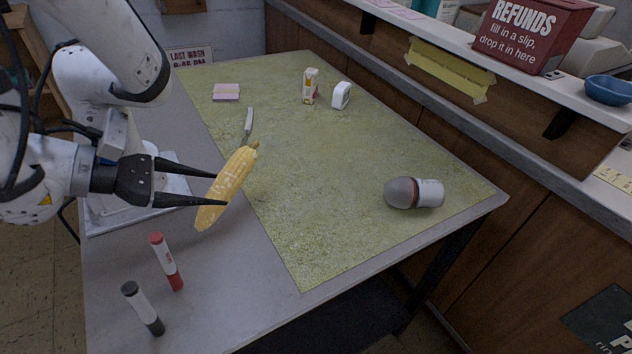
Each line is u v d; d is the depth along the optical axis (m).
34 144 0.394
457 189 0.725
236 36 1.870
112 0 0.330
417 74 1.002
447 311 1.221
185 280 0.509
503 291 0.961
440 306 1.246
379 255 0.575
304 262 0.549
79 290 1.340
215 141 0.784
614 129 0.573
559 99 0.633
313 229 0.604
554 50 0.647
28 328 1.215
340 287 0.522
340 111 0.943
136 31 0.373
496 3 0.693
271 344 1.028
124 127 0.431
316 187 0.691
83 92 0.451
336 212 0.641
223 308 0.480
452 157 0.820
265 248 0.566
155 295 0.486
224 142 0.784
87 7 0.305
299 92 1.011
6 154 0.320
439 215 0.659
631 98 0.562
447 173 0.765
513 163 0.785
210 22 1.748
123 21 0.349
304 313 0.537
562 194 0.708
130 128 0.536
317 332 1.068
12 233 1.518
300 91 1.017
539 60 0.653
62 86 0.451
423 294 1.038
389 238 0.603
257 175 0.704
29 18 1.320
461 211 0.674
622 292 0.685
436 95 0.955
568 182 0.693
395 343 1.285
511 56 0.699
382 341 1.287
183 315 0.468
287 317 0.480
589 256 0.724
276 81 1.055
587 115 0.601
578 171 0.692
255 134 0.820
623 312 0.694
